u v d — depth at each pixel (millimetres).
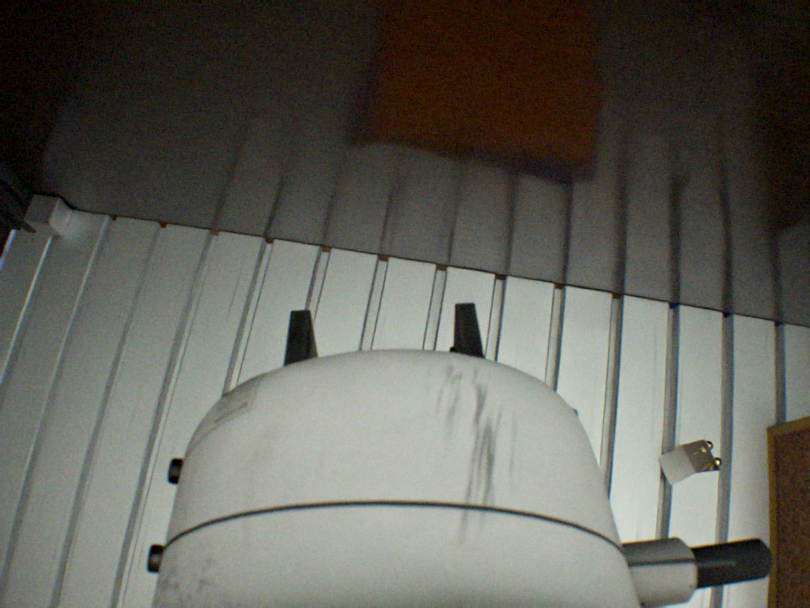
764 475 473
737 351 508
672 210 389
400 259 534
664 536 463
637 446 482
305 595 70
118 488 468
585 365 504
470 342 123
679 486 471
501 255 497
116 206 529
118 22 303
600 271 492
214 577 76
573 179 378
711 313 520
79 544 453
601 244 450
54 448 478
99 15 299
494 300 535
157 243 552
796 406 492
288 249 537
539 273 516
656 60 272
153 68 338
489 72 302
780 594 428
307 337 126
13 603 435
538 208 418
